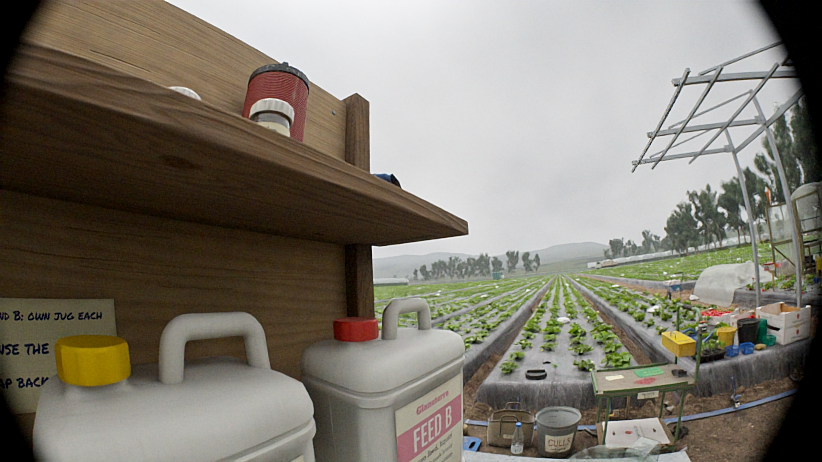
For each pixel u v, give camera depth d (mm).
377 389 220
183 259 247
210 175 151
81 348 78
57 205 133
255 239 332
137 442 69
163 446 78
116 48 168
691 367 1224
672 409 1151
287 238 376
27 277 103
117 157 104
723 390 955
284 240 372
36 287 109
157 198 175
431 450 259
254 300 318
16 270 93
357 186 211
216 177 155
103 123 75
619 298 5268
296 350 358
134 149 102
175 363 134
